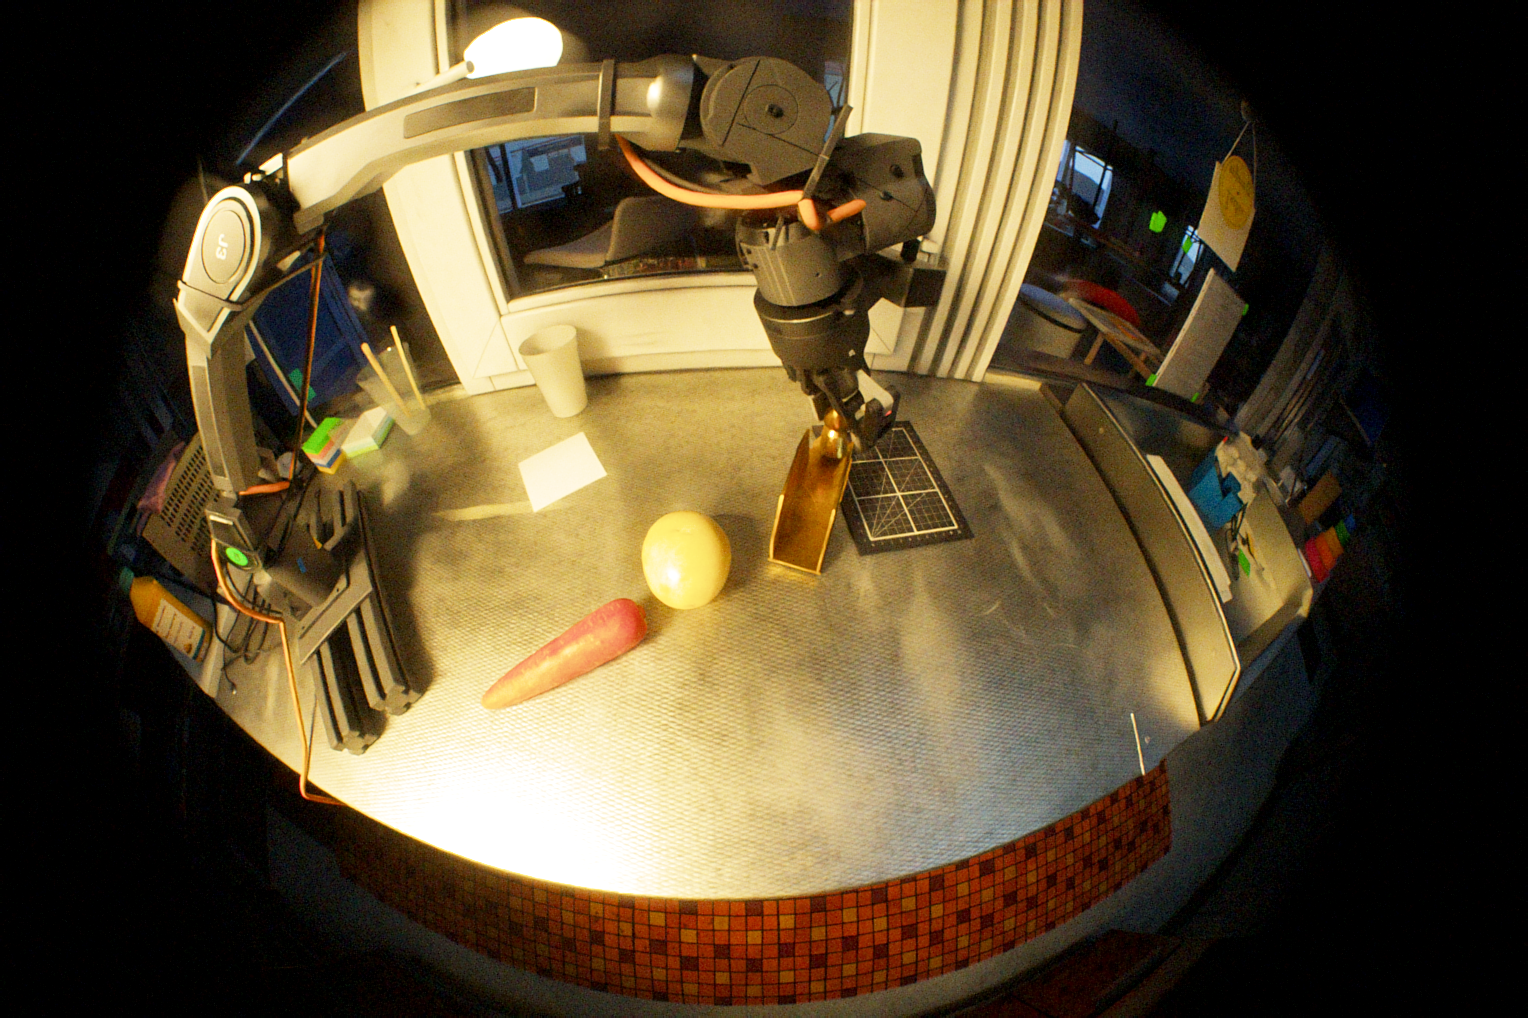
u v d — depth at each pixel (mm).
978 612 317
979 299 425
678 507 382
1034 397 527
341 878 453
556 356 386
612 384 506
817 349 233
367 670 227
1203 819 508
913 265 220
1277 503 370
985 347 479
